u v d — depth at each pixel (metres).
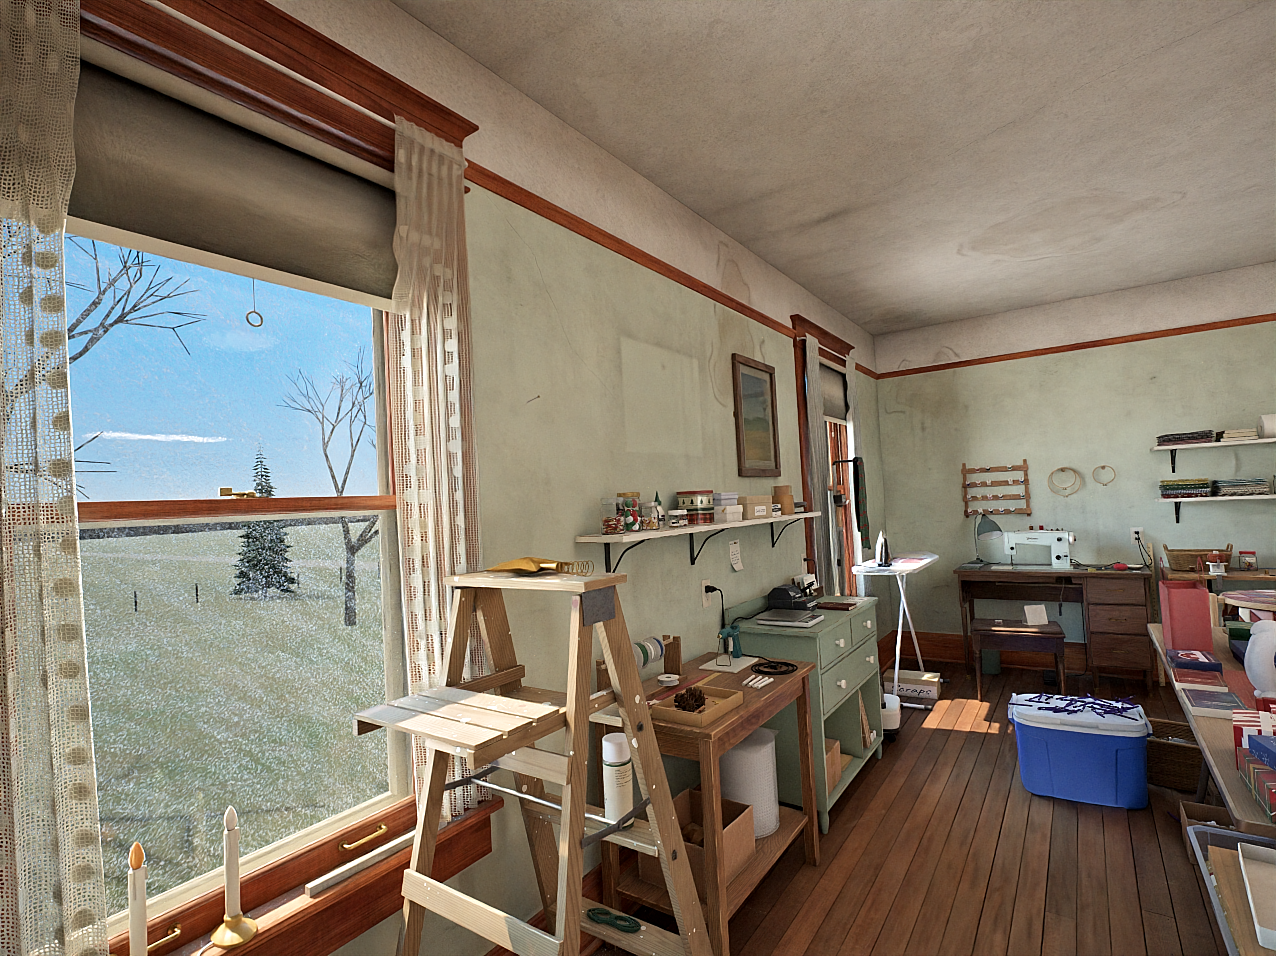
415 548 1.451
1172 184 2.781
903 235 3.186
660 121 2.125
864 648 3.018
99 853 0.953
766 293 3.418
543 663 1.860
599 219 2.223
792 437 3.596
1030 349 4.593
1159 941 1.830
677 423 2.570
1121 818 2.502
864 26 1.739
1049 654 4.510
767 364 3.304
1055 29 1.789
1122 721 2.581
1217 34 1.844
